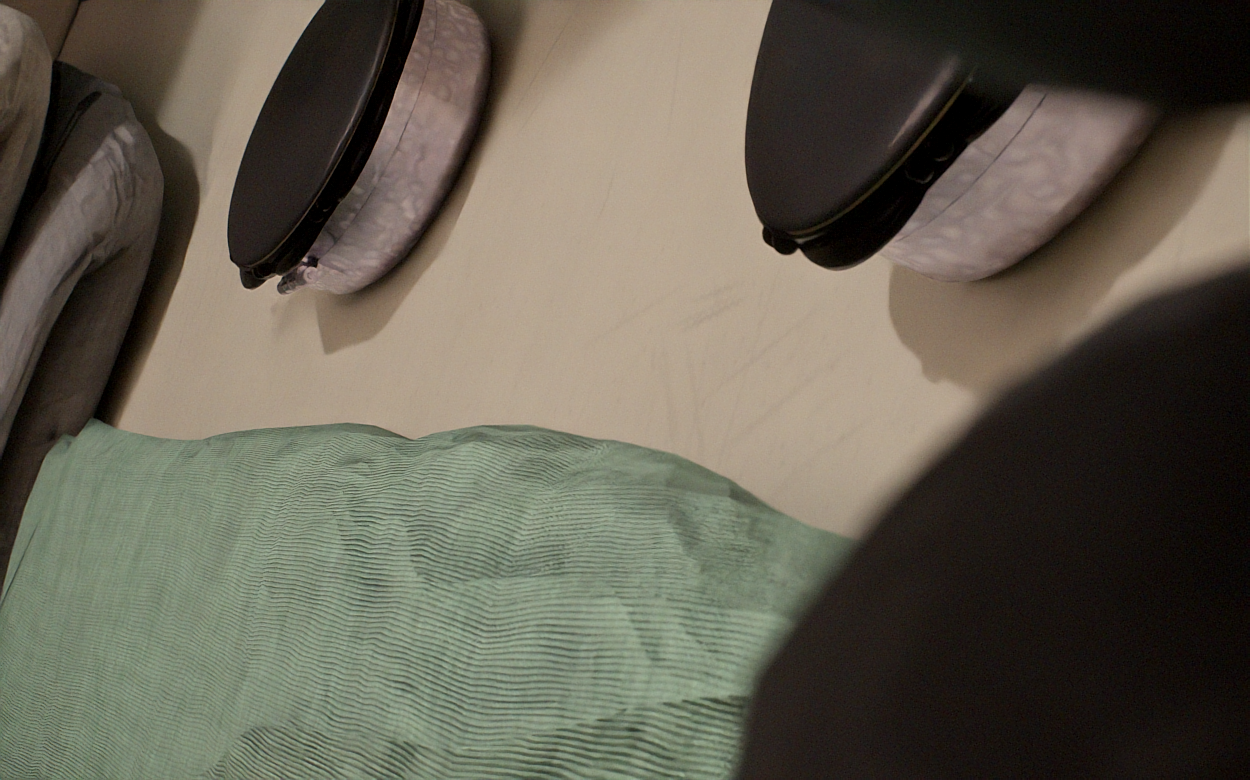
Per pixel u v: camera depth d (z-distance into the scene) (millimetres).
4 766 329
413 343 294
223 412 367
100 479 322
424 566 168
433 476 180
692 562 131
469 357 273
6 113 440
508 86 299
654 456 152
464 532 163
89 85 527
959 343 175
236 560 250
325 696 189
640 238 240
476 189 294
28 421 439
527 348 257
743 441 201
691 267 225
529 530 154
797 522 127
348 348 319
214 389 378
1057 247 168
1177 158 159
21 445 439
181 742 247
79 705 300
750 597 124
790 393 197
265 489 252
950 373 175
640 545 138
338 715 183
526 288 264
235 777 212
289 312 354
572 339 246
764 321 207
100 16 671
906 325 184
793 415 195
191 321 412
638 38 262
